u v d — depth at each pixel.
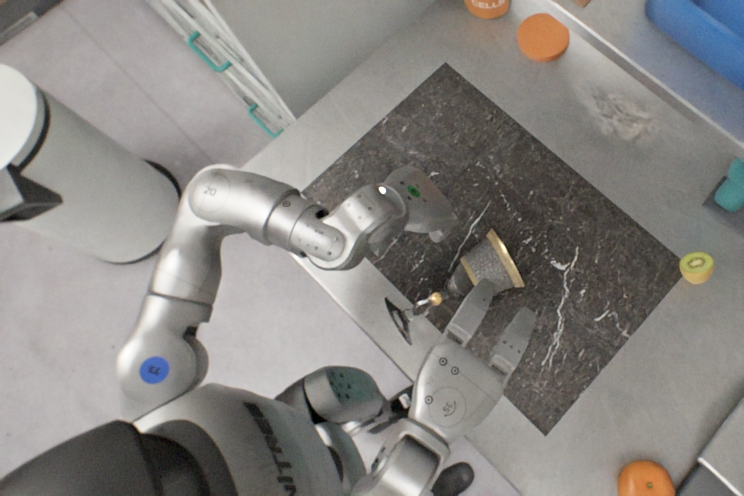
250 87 1.408
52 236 1.554
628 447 0.773
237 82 1.579
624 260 0.855
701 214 0.877
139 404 0.588
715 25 0.475
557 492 0.756
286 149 0.922
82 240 1.597
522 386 0.799
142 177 1.674
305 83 1.040
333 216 0.627
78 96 2.000
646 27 0.547
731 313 0.828
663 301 0.835
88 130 1.485
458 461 1.605
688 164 0.904
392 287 0.847
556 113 0.936
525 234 0.870
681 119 0.929
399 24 1.134
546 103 0.942
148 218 1.709
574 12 0.553
